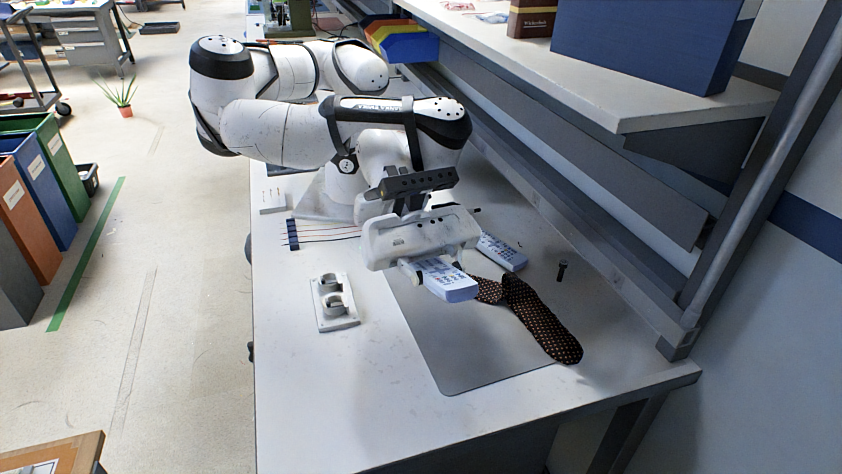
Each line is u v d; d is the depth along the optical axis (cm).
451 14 101.4
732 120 55.7
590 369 78.4
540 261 102.9
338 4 325.8
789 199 60.7
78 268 236.1
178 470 151.7
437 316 87.8
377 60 96.4
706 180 72.3
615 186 82.1
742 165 66.1
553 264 102.1
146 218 275.6
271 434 67.6
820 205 57.2
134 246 252.5
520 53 73.2
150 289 224.0
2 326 199.1
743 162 60.8
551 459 140.7
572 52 70.9
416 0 117.4
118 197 295.2
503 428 69.1
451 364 78.4
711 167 59.4
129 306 214.2
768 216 63.7
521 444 89.5
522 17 79.7
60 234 243.5
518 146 120.8
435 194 126.9
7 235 198.1
